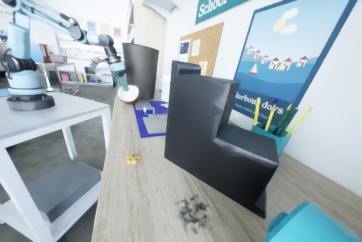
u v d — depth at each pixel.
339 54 0.310
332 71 0.322
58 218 0.754
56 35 4.082
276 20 0.430
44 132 0.527
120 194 0.214
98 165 1.338
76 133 1.805
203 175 0.256
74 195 0.826
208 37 0.758
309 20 0.355
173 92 0.238
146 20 1.343
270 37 0.450
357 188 0.295
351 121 0.299
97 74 4.634
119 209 0.192
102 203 0.197
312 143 0.363
